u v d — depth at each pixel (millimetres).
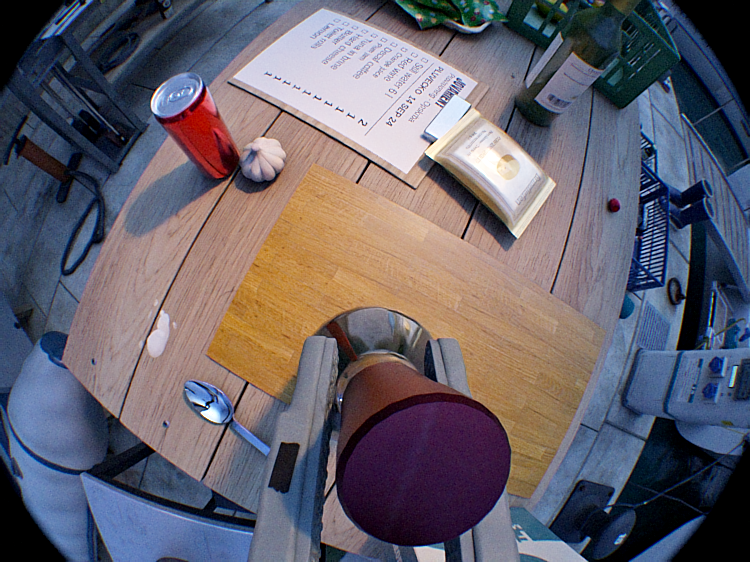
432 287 363
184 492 1030
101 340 323
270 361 338
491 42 439
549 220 392
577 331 370
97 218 1143
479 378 352
